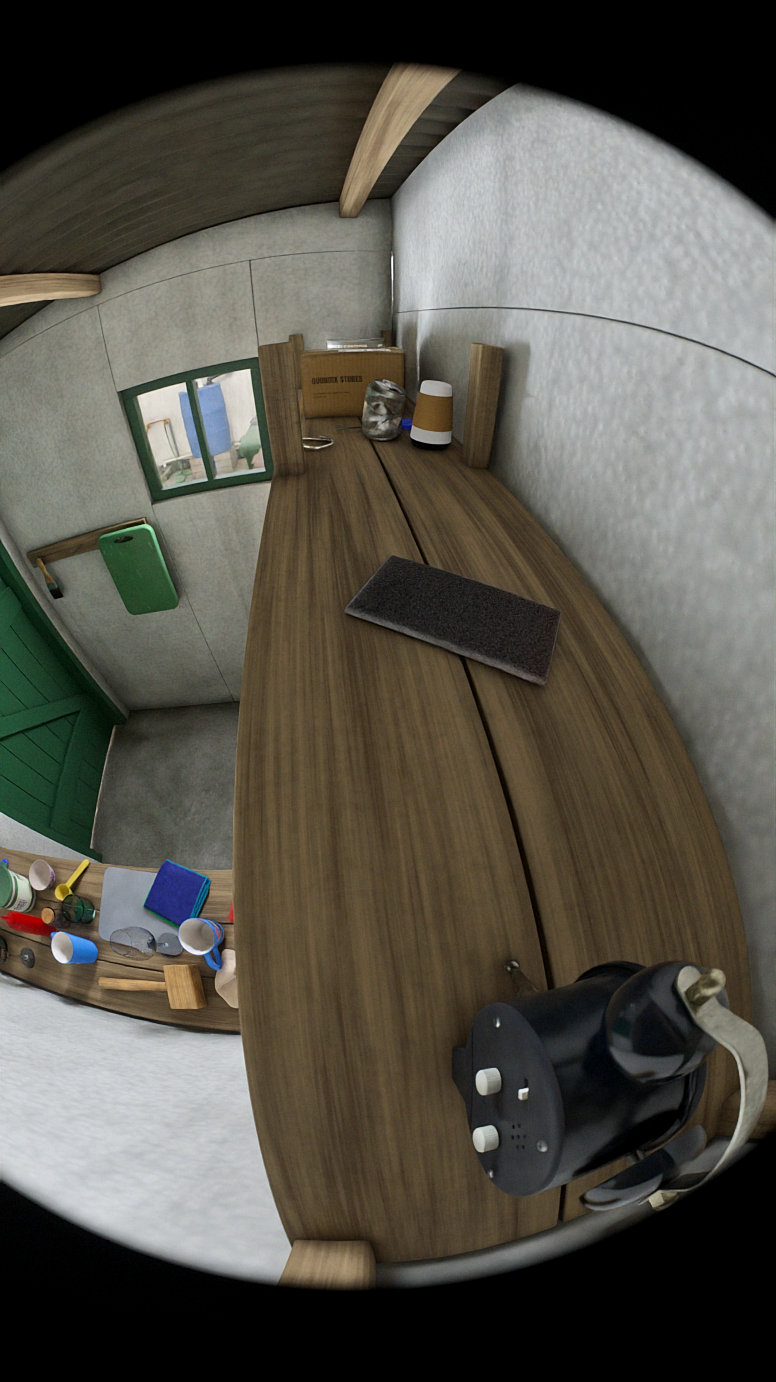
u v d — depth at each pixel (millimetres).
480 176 158
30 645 1369
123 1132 121
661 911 139
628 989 56
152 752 1998
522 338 302
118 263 490
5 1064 138
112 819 1733
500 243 235
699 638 195
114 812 1759
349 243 580
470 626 263
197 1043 500
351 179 276
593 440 261
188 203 294
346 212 460
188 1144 137
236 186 280
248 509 1288
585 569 325
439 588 290
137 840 1671
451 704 232
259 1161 130
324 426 612
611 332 178
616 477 248
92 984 625
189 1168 94
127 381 820
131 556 1280
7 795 1098
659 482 201
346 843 182
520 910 154
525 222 172
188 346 784
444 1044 115
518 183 126
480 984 133
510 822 184
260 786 202
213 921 758
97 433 930
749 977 90
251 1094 97
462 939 148
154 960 701
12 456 870
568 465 311
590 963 131
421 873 171
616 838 171
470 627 262
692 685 205
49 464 955
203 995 647
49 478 997
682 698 216
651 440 194
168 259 524
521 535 356
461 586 292
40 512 1089
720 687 178
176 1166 91
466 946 146
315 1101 96
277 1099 96
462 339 448
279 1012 128
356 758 212
